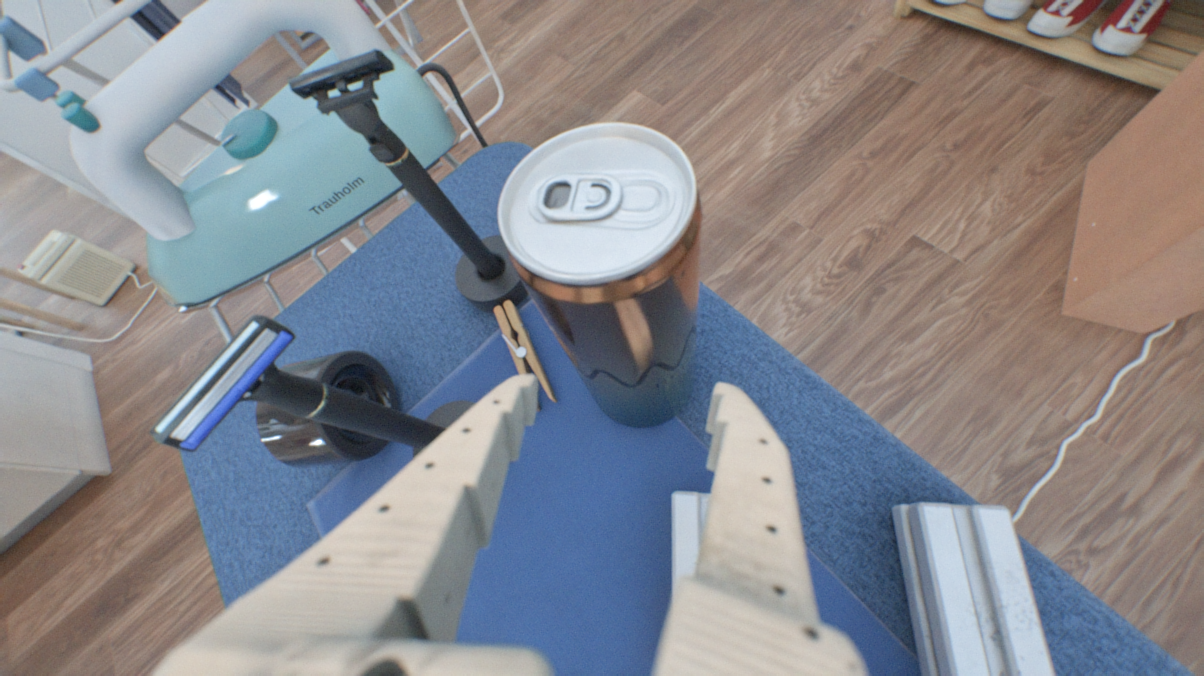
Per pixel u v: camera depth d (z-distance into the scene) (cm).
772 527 6.5
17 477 126.5
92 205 213.4
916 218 114.1
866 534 19.6
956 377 98.1
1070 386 92.4
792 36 148.3
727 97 144.8
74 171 174.1
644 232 11.1
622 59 163.8
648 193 11.6
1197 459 83.3
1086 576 80.8
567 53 172.7
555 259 11.3
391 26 113.8
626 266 10.8
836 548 19.7
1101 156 104.4
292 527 26.4
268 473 28.3
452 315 29.6
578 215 11.5
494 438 8.2
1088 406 90.4
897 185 118.9
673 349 15.4
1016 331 98.7
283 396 13.9
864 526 19.8
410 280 31.7
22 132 160.1
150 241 32.7
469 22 70.2
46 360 155.8
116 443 150.2
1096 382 91.6
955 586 15.8
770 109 138.7
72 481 143.1
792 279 115.7
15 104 156.4
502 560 22.7
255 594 5.2
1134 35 106.4
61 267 165.1
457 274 28.6
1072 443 88.7
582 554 21.9
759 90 142.7
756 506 6.8
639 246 10.9
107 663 120.0
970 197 112.9
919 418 96.7
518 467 24.4
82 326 178.8
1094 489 85.2
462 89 179.7
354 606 5.1
